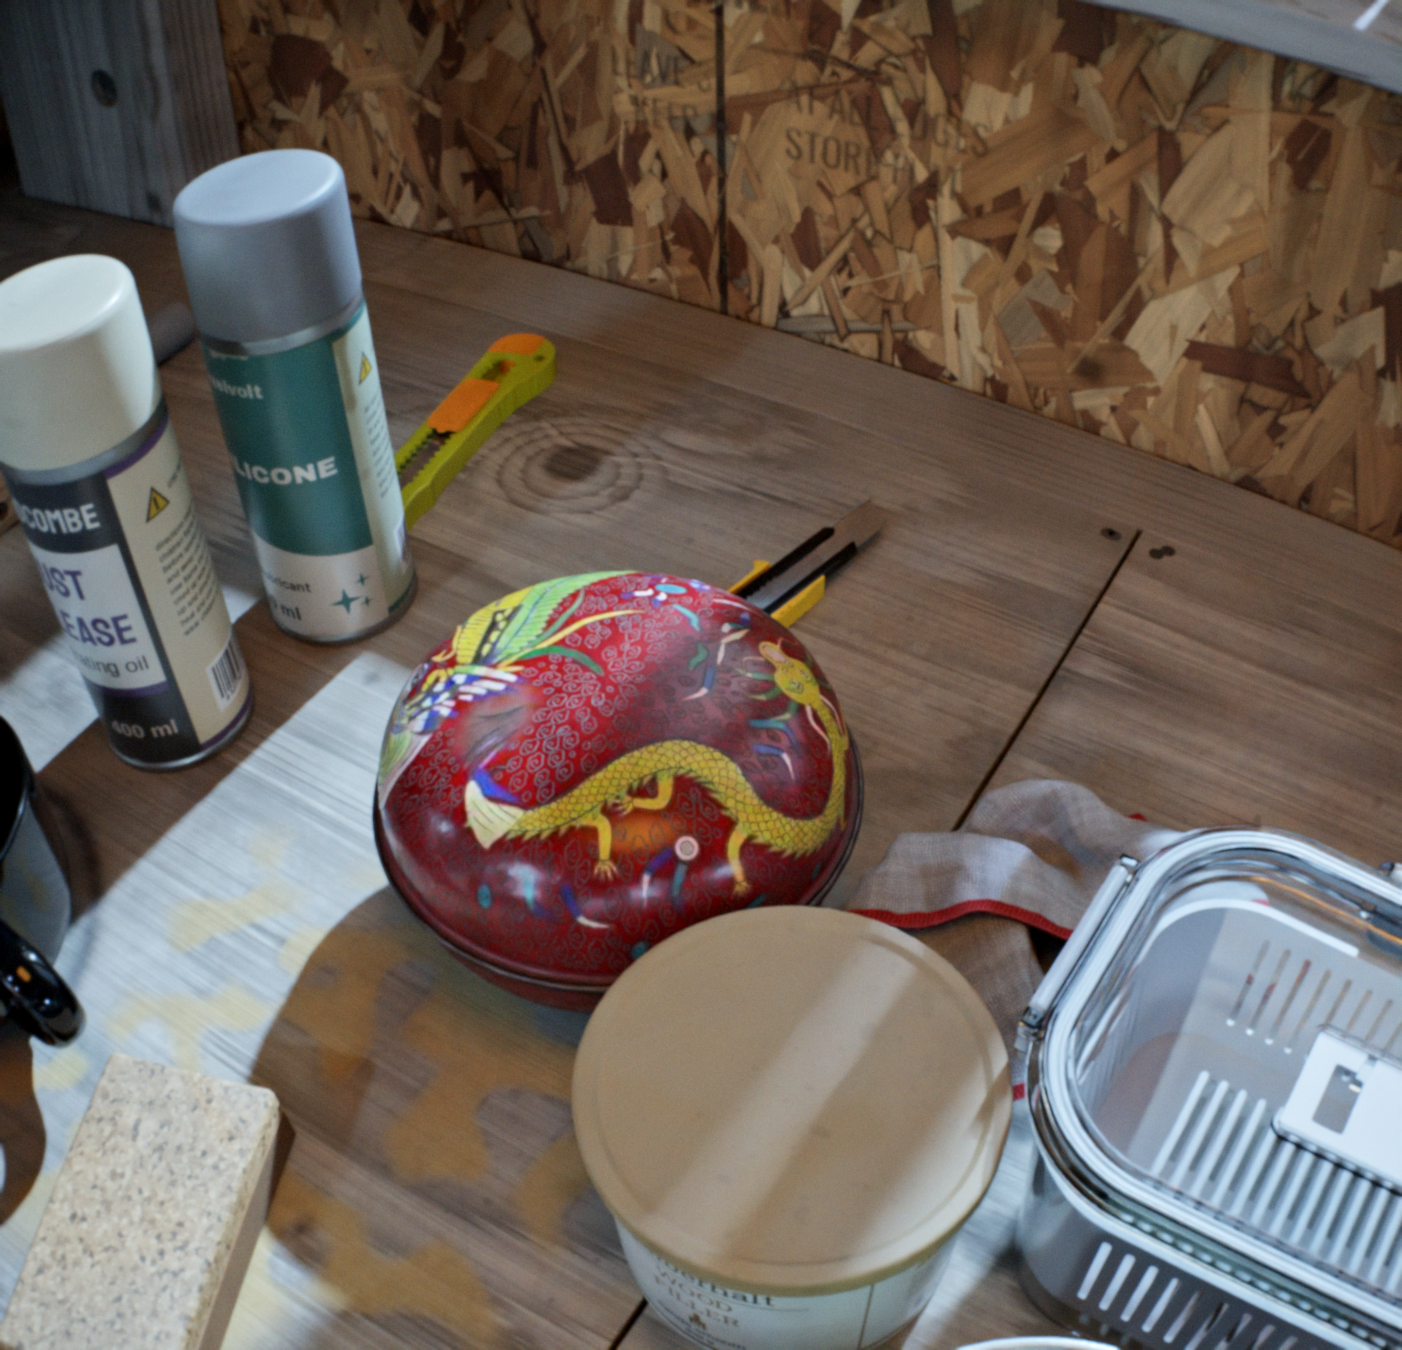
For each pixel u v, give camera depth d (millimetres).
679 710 441
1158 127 590
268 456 536
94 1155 421
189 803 554
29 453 444
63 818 548
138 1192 414
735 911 431
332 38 783
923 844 494
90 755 570
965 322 716
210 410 730
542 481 684
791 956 411
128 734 548
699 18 665
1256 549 659
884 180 682
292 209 469
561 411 722
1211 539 663
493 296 800
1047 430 716
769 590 620
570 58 718
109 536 477
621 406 724
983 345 720
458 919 435
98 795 556
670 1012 399
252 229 465
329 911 521
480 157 797
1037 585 638
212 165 868
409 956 509
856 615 624
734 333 771
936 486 683
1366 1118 361
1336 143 551
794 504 673
